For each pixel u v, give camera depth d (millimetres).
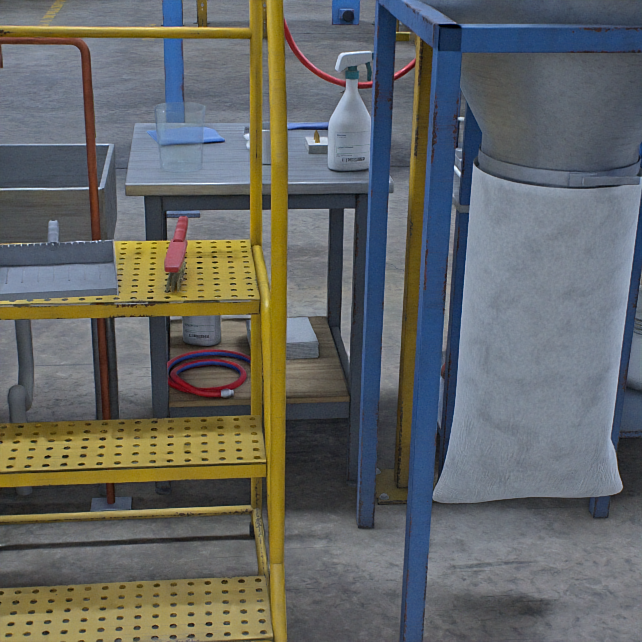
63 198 2658
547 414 2296
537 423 2308
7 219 2662
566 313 2208
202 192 2653
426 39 1910
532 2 1887
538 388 2275
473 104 2157
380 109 2462
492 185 2185
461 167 2712
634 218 2211
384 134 2484
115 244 2501
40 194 2648
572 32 1839
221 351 3142
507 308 2235
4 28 2304
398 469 3002
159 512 2768
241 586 2204
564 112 2024
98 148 3044
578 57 1929
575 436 2330
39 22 10517
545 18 1888
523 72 1987
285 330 1935
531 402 2290
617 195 2141
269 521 2127
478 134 2673
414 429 2094
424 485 2132
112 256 2399
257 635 2070
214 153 2899
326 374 3056
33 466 2110
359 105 2720
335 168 2759
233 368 3064
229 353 3137
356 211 2760
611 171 2123
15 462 2122
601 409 2332
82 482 2118
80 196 2660
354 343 2887
